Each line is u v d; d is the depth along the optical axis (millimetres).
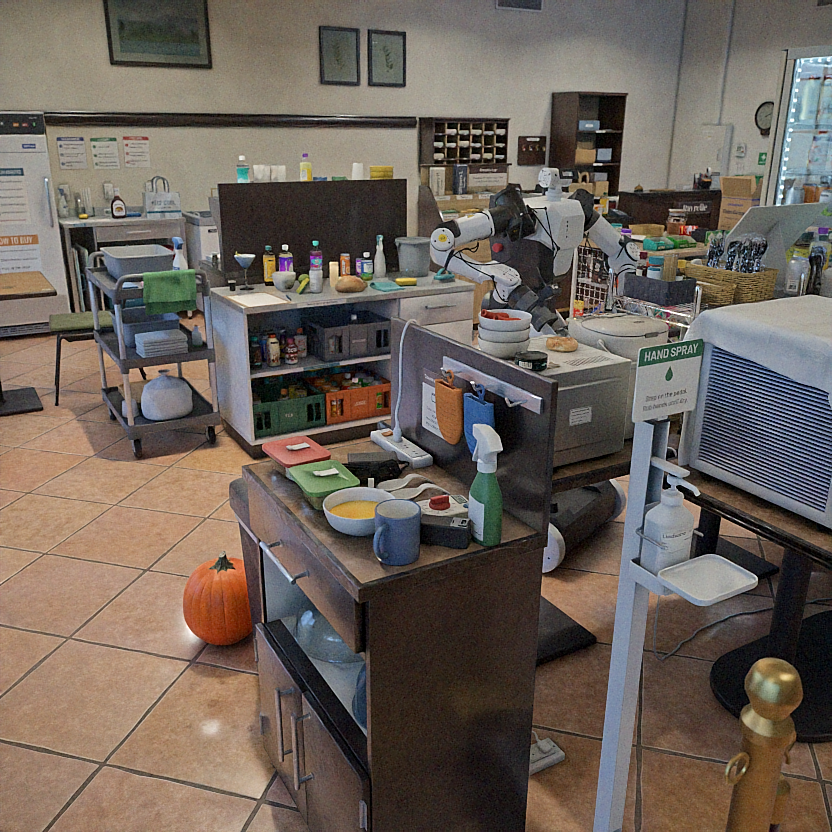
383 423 2478
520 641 1590
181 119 7023
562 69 8843
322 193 4398
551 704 2349
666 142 9897
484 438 1432
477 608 1504
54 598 2860
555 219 2821
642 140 9699
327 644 1881
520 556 1520
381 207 4598
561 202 2888
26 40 6312
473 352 1627
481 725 1606
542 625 2670
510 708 1635
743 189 5654
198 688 2406
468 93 8359
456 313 4374
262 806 1989
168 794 2023
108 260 4180
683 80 9640
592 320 2356
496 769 1669
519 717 1657
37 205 6052
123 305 4853
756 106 8861
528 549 1517
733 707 2298
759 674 968
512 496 1590
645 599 1545
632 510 1489
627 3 9015
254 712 2309
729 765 984
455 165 6520
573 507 3138
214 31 6971
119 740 2201
